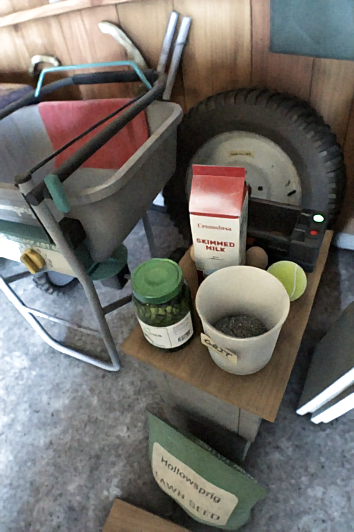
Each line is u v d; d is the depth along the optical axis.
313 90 0.800
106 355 0.937
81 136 0.499
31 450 0.766
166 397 0.593
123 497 0.671
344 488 0.619
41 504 0.673
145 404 0.820
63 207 0.418
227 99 0.786
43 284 0.995
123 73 0.762
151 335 0.445
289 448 0.698
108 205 0.500
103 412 0.818
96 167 0.842
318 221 0.532
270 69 0.816
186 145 0.900
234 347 0.370
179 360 0.466
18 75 1.279
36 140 0.868
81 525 0.636
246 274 0.425
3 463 0.747
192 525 0.616
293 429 0.725
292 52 0.601
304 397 0.733
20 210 0.568
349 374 0.529
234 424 0.522
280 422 0.742
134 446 0.749
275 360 0.445
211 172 0.395
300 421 0.736
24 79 1.280
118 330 0.993
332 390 0.594
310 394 0.695
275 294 0.407
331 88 0.774
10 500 0.683
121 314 1.035
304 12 0.538
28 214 0.569
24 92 0.940
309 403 0.680
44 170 0.892
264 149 0.854
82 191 0.461
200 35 0.838
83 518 0.647
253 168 0.881
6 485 0.708
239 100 0.769
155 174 0.618
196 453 0.486
